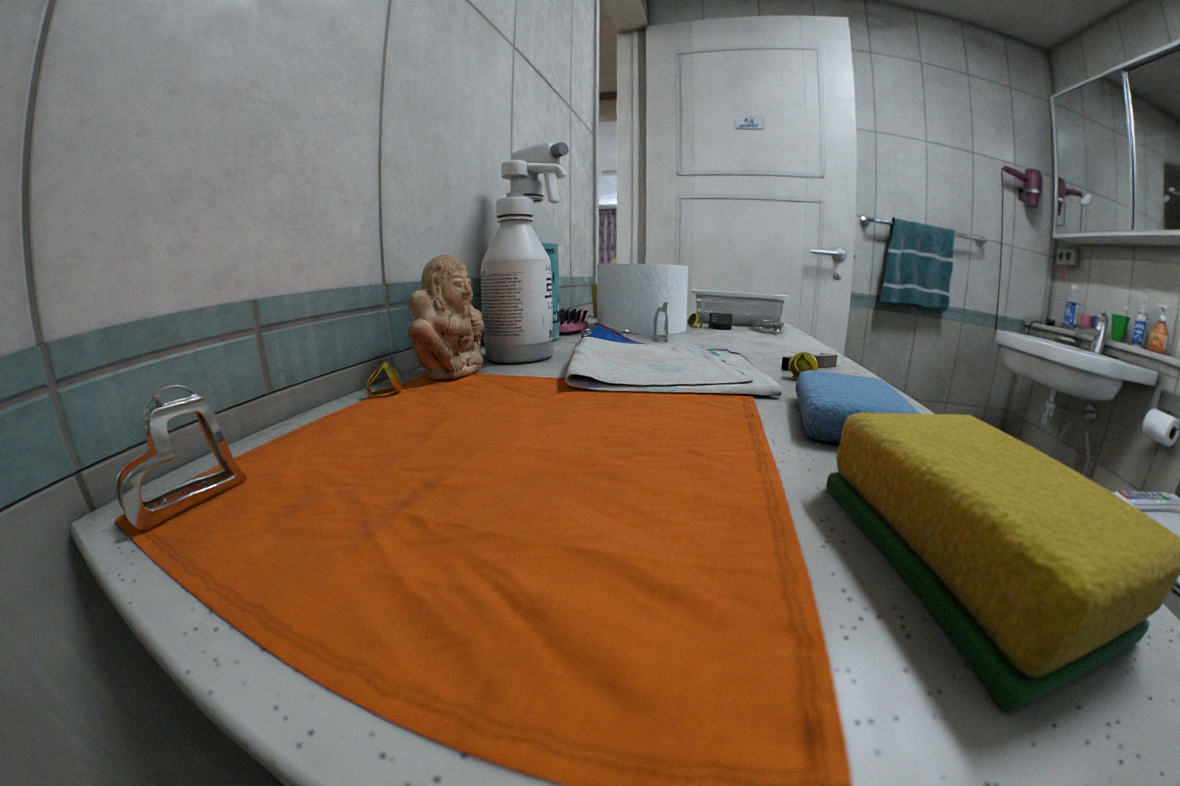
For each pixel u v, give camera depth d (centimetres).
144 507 9.5
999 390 148.1
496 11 35.7
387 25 22.3
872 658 7.2
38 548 7.2
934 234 129.3
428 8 25.7
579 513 13.3
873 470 11.3
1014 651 5.1
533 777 5.3
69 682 7.1
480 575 10.2
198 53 10.5
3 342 5.7
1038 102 95.6
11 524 6.1
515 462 16.8
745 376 27.7
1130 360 74.2
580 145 72.6
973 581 6.7
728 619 8.7
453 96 33.4
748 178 138.2
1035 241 120.7
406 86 26.9
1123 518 5.3
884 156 131.4
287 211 20.0
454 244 39.2
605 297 55.1
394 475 15.3
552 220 64.0
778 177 133.9
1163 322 60.3
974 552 6.8
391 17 22.3
